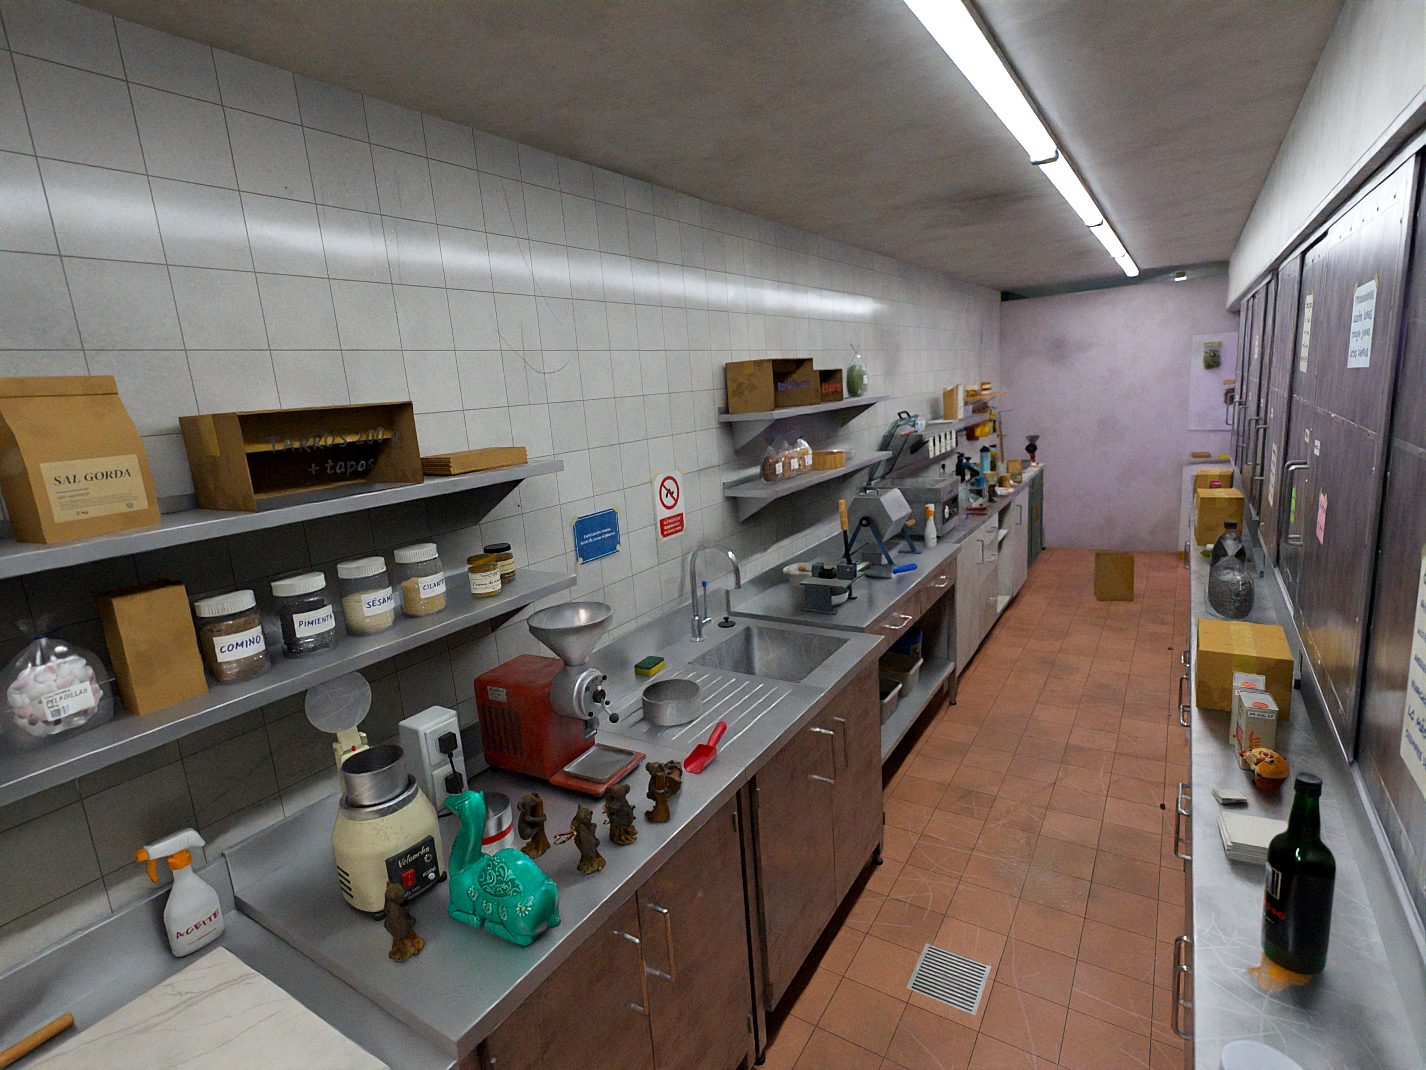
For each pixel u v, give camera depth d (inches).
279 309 57.91
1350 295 57.43
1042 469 256.14
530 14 51.95
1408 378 42.80
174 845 51.06
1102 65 69.01
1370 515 47.59
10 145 44.51
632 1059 56.47
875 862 107.00
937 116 79.29
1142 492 261.74
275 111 57.02
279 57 55.46
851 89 69.96
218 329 54.36
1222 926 45.85
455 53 56.85
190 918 51.63
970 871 104.27
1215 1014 39.86
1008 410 277.79
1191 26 62.25
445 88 62.94
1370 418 49.00
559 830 61.25
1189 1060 59.25
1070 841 109.13
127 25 49.04
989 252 177.82
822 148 87.20
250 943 52.56
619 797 58.17
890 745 121.63
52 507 41.21
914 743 141.16
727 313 113.82
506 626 79.05
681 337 103.81
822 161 92.43
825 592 111.46
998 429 283.44
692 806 63.25
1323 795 58.23
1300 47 68.61
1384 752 43.47
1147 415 256.03
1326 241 72.29
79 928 49.11
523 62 59.20
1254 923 45.90
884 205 119.30
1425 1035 36.13
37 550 39.25
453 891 50.90
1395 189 46.08
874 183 105.05
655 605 101.56
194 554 53.71
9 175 44.53
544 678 68.29
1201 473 158.72
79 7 46.94
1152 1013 79.85
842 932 94.67
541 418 81.94
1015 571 212.01
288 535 59.29
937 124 81.88
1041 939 91.11
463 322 72.57
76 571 48.05
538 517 82.25
